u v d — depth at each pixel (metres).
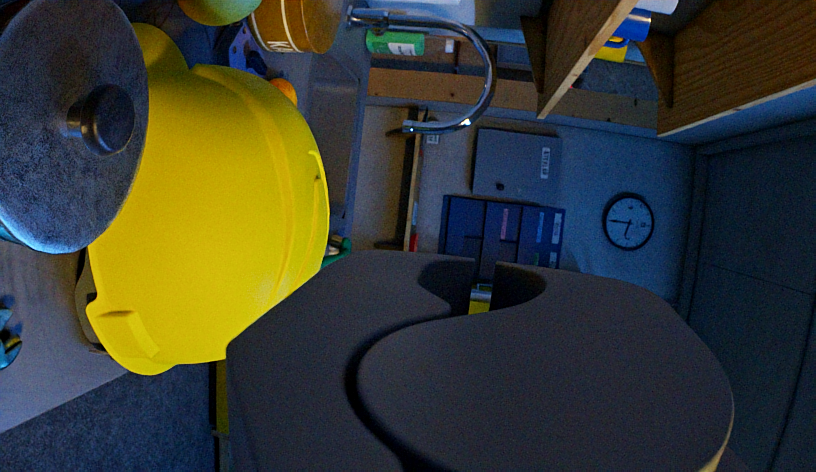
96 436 1.552
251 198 0.327
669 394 0.052
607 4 0.495
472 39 0.955
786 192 1.630
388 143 2.707
